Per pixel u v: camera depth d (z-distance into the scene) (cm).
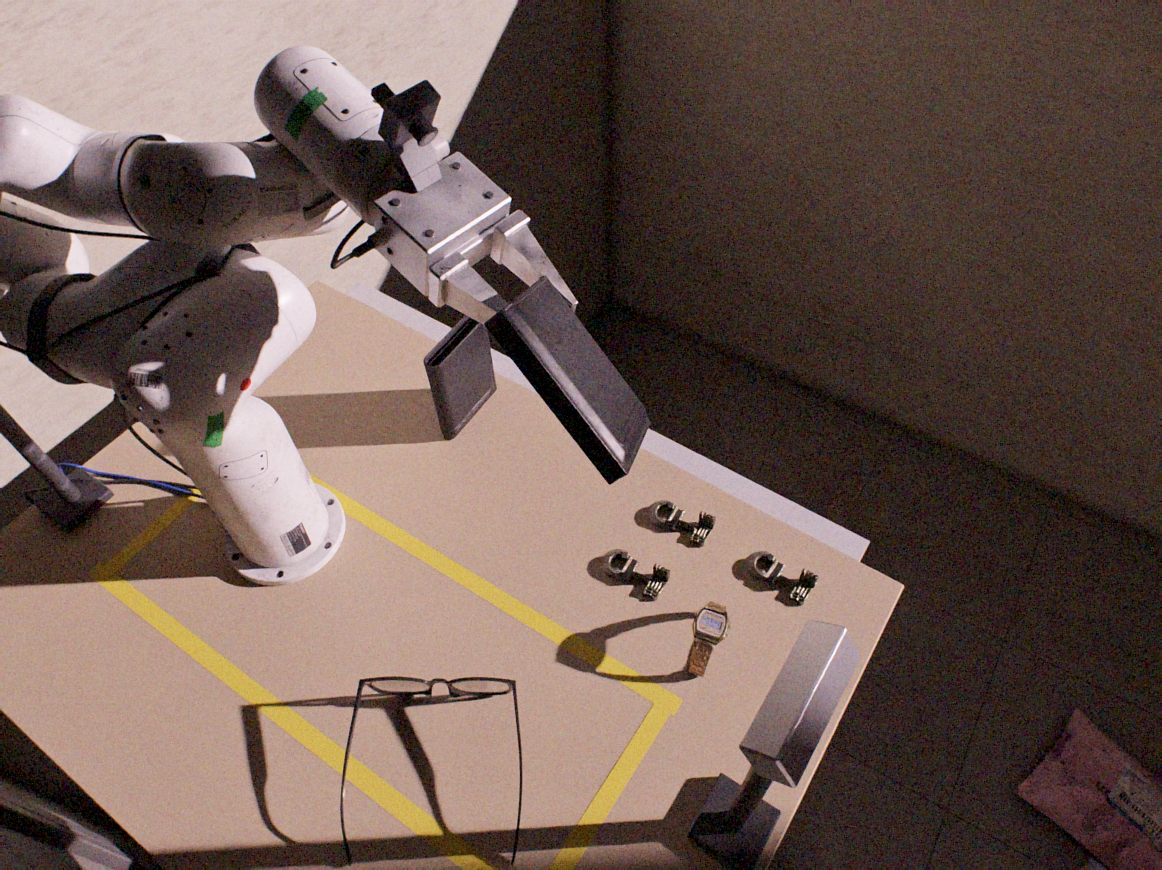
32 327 69.9
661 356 227.7
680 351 228.8
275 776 73.6
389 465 94.6
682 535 88.6
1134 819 148.5
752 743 44.0
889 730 164.6
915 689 169.7
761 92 168.2
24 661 80.4
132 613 83.5
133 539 88.8
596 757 74.4
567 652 80.6
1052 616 179.3
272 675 79.4
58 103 86.8
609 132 197.0
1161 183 139.1
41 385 98.7
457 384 91.4
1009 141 148.1
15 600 84.4
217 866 69.1
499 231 58.7
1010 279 166.7
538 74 161.3
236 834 70.7
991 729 164.5
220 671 79.6
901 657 174.0
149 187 61.1
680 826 70.8
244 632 82.1
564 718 76.6
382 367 103.9
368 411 99.5
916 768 160.1
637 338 232.0
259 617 83.1
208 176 58.4
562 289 58.3
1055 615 179.4
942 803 156.1
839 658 46.5
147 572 86.3
